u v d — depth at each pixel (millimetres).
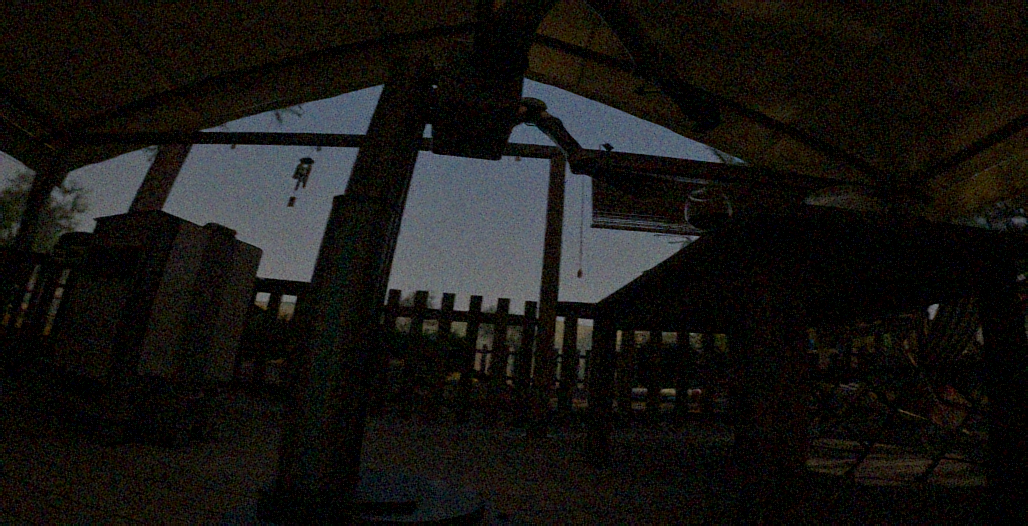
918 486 898
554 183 2787
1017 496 499
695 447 1903
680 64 2952
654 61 888
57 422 984
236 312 1345
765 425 573
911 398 2005
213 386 1313
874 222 615
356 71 3431
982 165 2353
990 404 634
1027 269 1024
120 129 3075
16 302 2243
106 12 1968
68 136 2730
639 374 9061
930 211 2901
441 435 2039
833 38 2120
